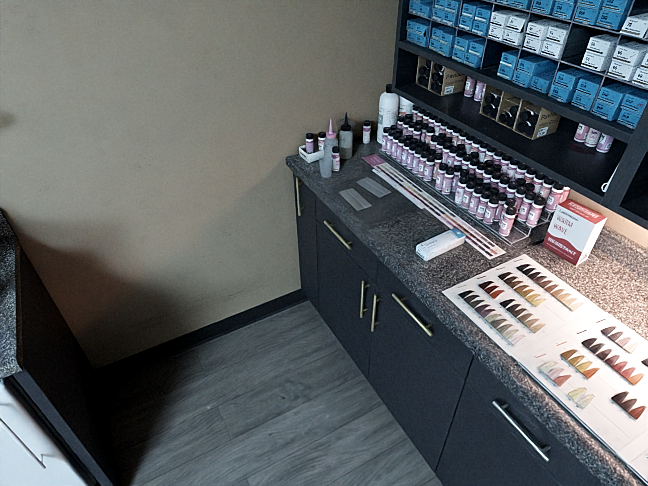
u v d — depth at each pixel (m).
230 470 1.794
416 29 1.519
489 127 1.413
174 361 2.205
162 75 1.484
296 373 2.138
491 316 1.185
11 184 1.448
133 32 1.375
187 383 2.107
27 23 1.239
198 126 1.643
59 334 1.654
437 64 1.587
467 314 1.204
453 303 1.240
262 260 2.180
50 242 1.618
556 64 1.221
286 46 1.635
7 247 1.467
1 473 1.371
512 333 1.139
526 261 1.363
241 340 2.297
